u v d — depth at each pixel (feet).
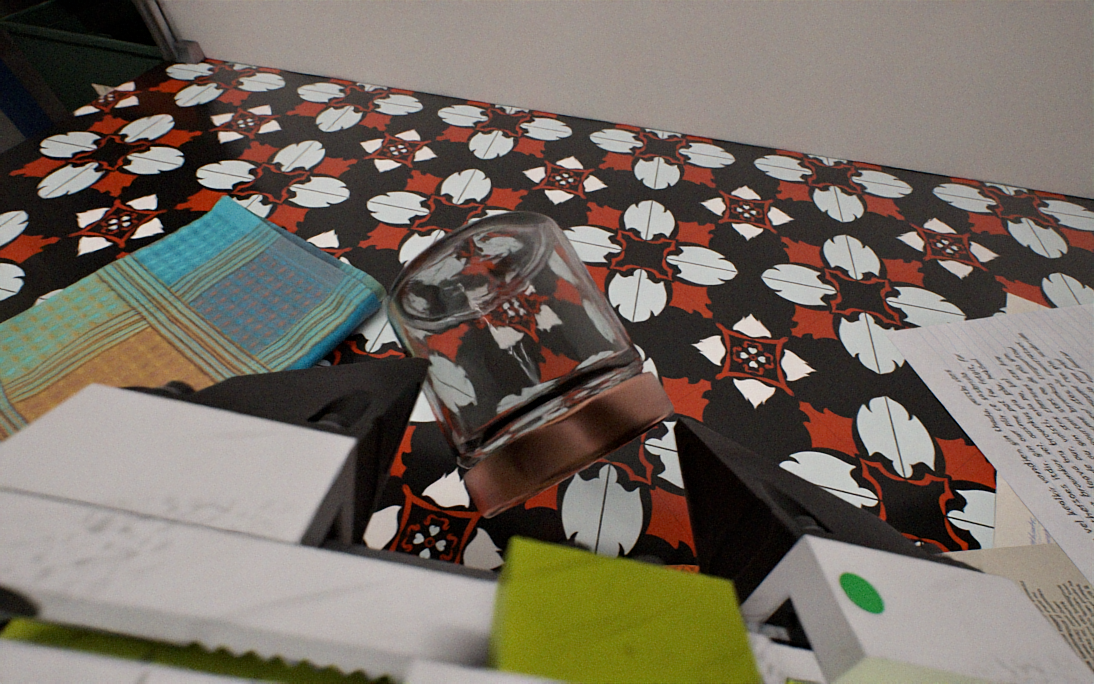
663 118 1.487
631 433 0.406
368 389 0.340
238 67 1.686
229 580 0.174
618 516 0.764
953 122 1.303
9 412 0.787
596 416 0.403
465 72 1.527
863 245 1.204
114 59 2.502
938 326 1.040
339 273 0.970
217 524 0.194
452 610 0.184
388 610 0.178
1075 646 0.671
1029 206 1.336
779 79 1.325
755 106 1.395
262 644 0.170
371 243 1.142
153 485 0.201
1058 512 0.789
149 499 0.195
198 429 0.231
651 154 1.432
